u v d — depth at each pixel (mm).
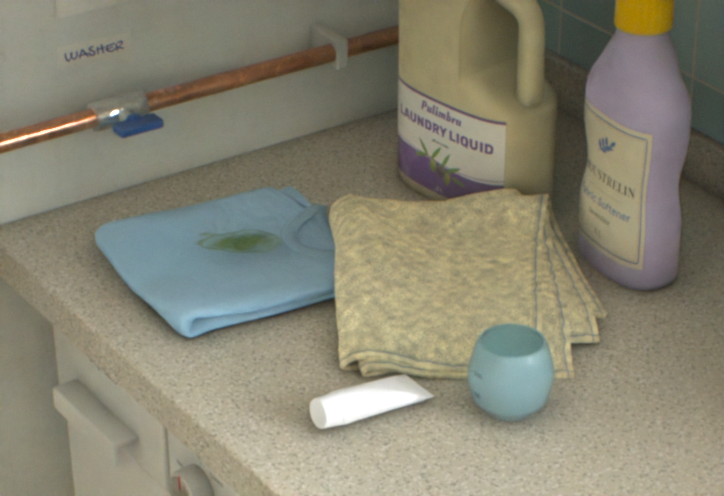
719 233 1995
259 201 2008
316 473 1675
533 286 1858
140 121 1949
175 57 2035
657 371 1798
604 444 1708
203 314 1830
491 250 1911
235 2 2044
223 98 2090
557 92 2210
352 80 2170
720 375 1792
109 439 1969
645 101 1806
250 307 1847
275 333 1848
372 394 1728
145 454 1973
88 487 2146
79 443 2127
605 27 2123
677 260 1903
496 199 1954
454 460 1690
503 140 1949
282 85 2123
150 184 2076
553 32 2197
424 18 1946
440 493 1653
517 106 1941
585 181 1917
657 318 1868
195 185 2074
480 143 1961
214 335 1845
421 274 1871
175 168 2098
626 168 1849
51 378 2135
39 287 1928
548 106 1954
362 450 1701
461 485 1662
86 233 1995
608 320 1866
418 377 1790
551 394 1768
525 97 1939
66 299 1896
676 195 1869
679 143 1827
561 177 2087
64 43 1959
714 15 1983
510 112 1937
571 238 1987
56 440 2177
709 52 2006
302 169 2101
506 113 1937
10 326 2077
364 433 1721
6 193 2002
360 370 1788
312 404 1719
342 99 2175
